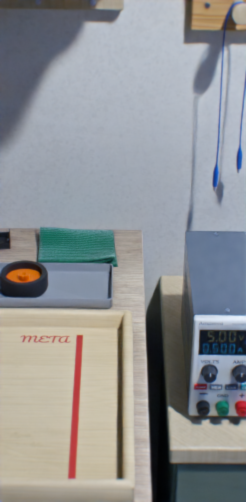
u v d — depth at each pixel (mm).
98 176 1570
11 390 1263
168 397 1399
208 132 1535
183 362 1463
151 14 1447
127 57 1478
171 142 1543
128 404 1209
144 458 1180
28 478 1137
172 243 1629
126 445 1150
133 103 1512
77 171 1566
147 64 1483
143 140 1541
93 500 1108
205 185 1579
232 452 1318
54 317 1365
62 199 1589
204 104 1514
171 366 1455
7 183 1575
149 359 1739
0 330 1367
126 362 1276
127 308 1430
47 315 1363
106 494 1104
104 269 1500
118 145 1545
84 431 1203
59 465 1155
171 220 1608
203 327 1284
